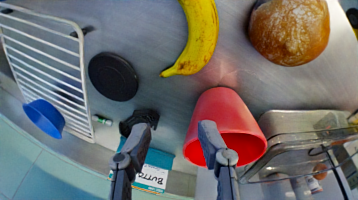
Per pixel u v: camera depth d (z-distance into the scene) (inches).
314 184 16.25
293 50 3.85
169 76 7.97
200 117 6.11
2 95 11.80
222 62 6.98
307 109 8.19
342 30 4.18
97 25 6.27
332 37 4.65
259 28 4.39
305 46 3.51
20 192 7.55
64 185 11.10
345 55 4.94
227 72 7.32
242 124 4.90
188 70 6.52
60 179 11.30
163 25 6.09
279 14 3.53
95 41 6.91
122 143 12.95
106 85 8.59
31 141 11.94
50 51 7.54
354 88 6.06
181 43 6.60
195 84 8.12
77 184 11.99
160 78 8.14
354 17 19.04
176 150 13.79
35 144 12.05
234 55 6.62
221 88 7.66
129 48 7.06
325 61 5.62
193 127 5.96
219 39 6.21
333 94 6.89
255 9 4.51
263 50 4.91
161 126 11.26
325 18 3.08
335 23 4.14
